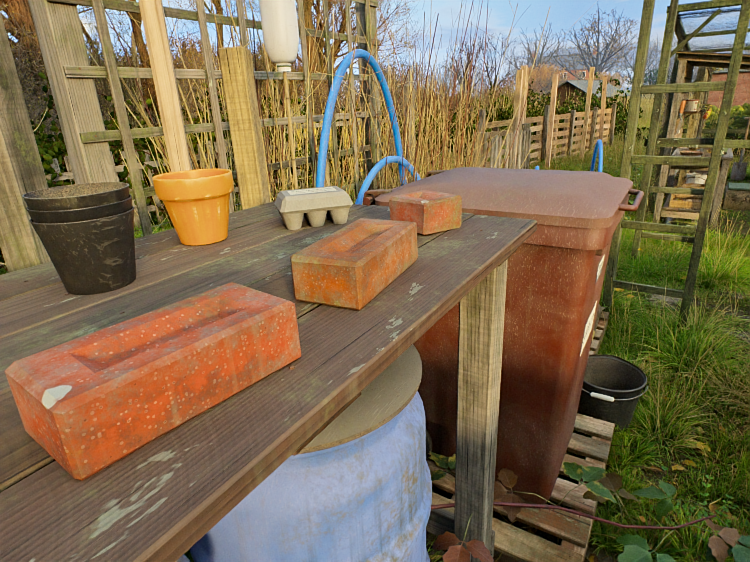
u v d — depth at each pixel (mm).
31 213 628
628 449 1943
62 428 314
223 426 385
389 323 552
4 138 929
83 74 1171
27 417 362
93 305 646
